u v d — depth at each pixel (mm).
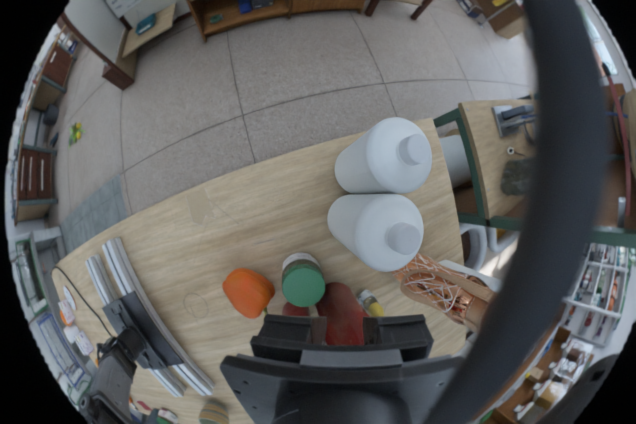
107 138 894
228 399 341
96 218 882
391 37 1333
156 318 298
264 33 1135
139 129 975
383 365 62
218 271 344
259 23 1122
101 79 795
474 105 487
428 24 1419
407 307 428
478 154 489
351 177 295
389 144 215
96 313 249
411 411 58
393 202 220
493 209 508
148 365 247
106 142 894
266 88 1162
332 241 387
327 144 381
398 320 89
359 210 230
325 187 382
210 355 337
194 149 1082
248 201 355
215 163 1115
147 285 307
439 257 441
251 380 58
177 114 1043
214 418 258
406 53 1361
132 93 931
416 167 222
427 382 54
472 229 846
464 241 885
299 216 374
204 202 337
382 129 216
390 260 220
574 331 743
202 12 912
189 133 1070
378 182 225
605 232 120
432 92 1410
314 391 57
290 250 372
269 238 364
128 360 166
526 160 432
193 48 1028
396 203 220
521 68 1832
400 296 422
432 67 1414
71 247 757
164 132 1028
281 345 74
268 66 1157
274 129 1183
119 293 284
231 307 350
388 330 86
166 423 214
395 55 1340
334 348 73
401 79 1350
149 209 311
